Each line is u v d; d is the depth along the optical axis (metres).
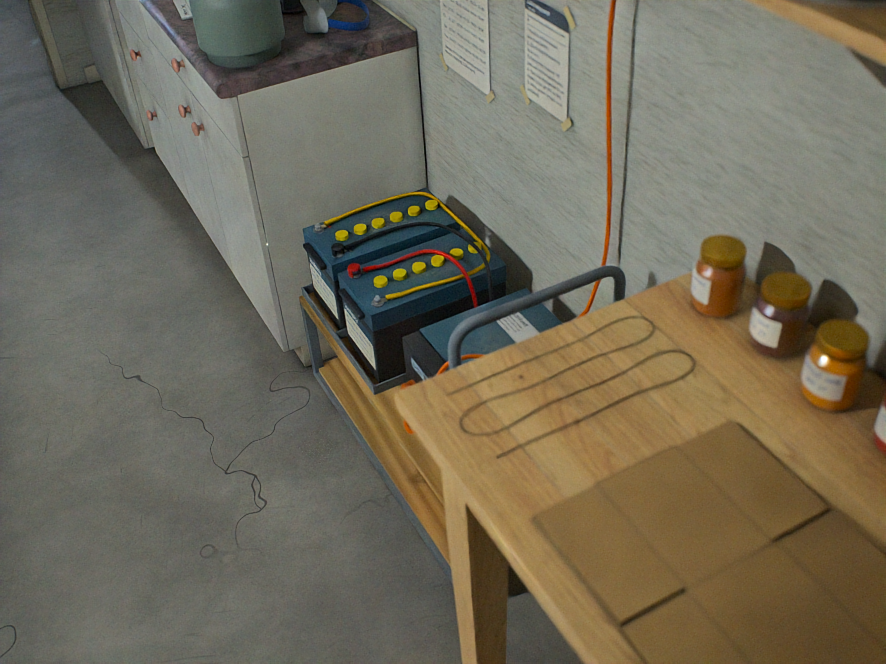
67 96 4.139
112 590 2.179
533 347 1.412
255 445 2.504
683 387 1.333
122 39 3.316
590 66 1.710
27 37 4.666
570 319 2.118
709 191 1.536
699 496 1.176
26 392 2.703
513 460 1.246
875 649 1.007
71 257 3.202
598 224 1.874
